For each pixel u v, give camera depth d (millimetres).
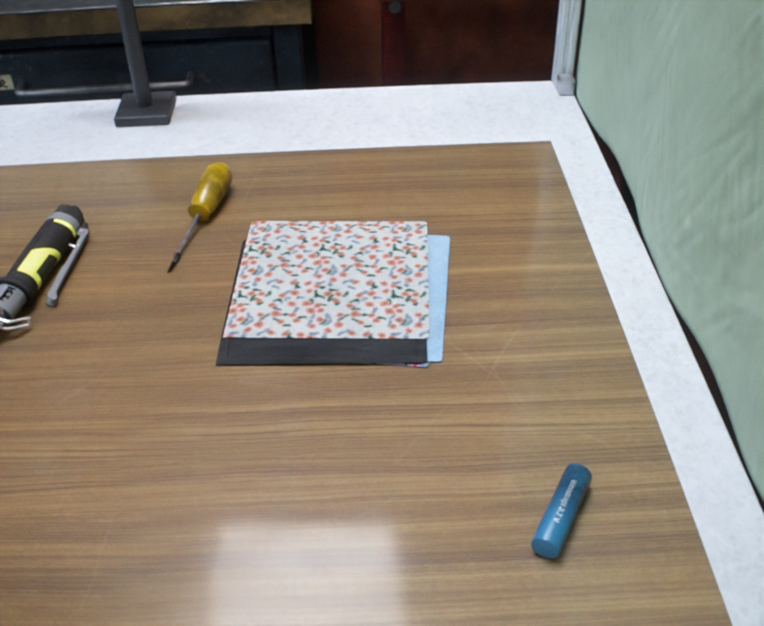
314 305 713
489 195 837
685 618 502
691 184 663
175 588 524
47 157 911
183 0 1175
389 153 898
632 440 605
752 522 552
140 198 845
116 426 624
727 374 625
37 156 913
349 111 970
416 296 719
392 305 711
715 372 649
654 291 727
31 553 544
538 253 767
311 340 683
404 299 717
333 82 2013
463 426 618
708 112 624
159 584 526
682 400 633
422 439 610
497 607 511
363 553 541
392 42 1647
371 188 850
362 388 648
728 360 623
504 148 902
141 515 565
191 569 534
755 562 530
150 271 758
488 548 542
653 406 630
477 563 534
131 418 629
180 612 512
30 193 857
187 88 1308
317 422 623
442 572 530
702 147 638
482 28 1944
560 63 983
